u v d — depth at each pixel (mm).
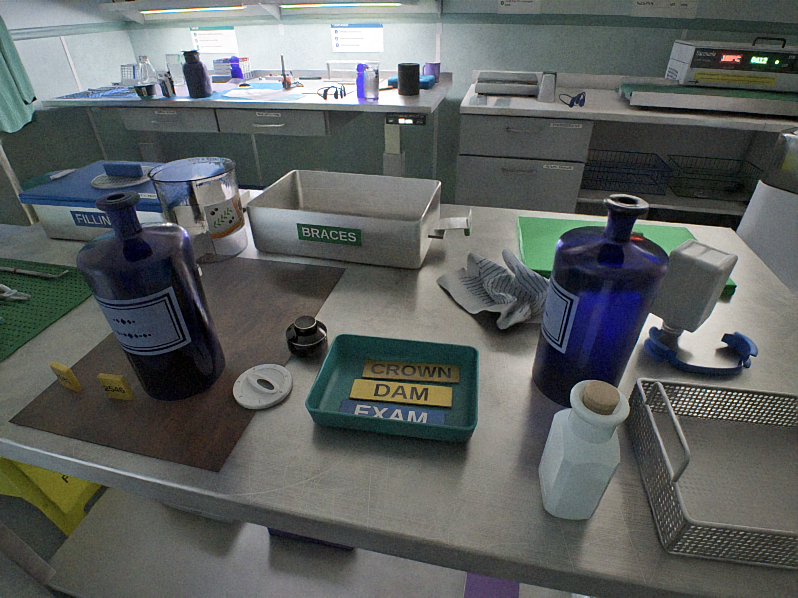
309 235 692
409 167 2679
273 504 363
